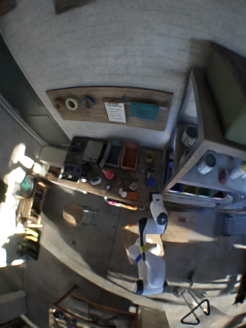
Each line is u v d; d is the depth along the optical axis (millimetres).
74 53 577
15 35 349
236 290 1102
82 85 823
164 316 1078
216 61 341
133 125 1117
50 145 2199
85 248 1846
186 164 549
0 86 846
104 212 2046
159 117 944
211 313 587
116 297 1483
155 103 829
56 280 1609
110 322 1068
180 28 352
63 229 1980
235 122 284
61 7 279
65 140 1895
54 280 1606
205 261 1553
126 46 516
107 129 1302
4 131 1292
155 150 1406
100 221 1998
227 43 305
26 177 1826
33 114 1362
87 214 2054
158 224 660
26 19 274
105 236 1904
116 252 1797
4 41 373
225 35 274
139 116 870
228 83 290
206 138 371
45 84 828
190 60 490
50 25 373
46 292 1478
